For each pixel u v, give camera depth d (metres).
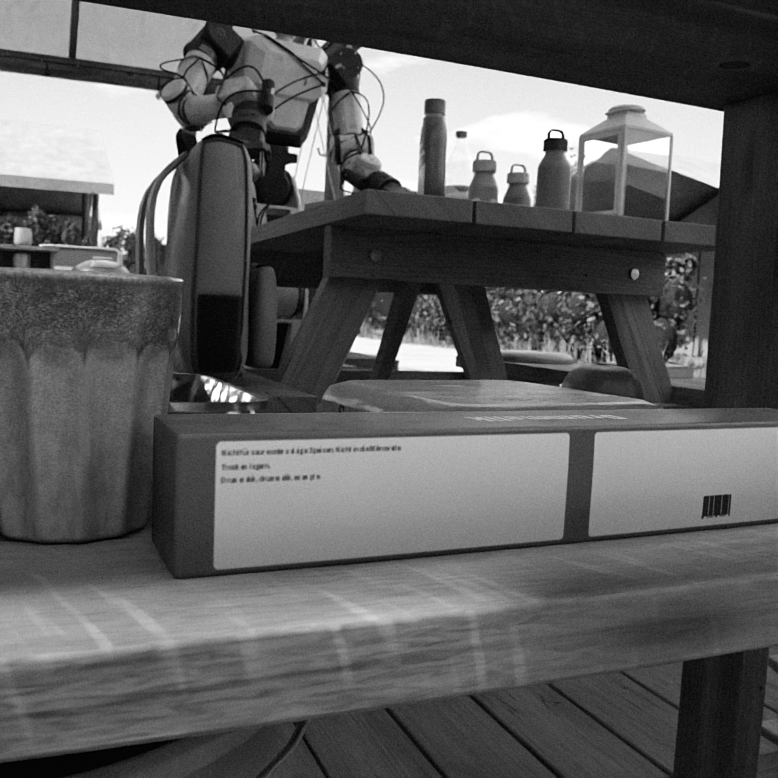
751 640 0.289
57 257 8.344
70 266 8.401
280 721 0.224
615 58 0.610
